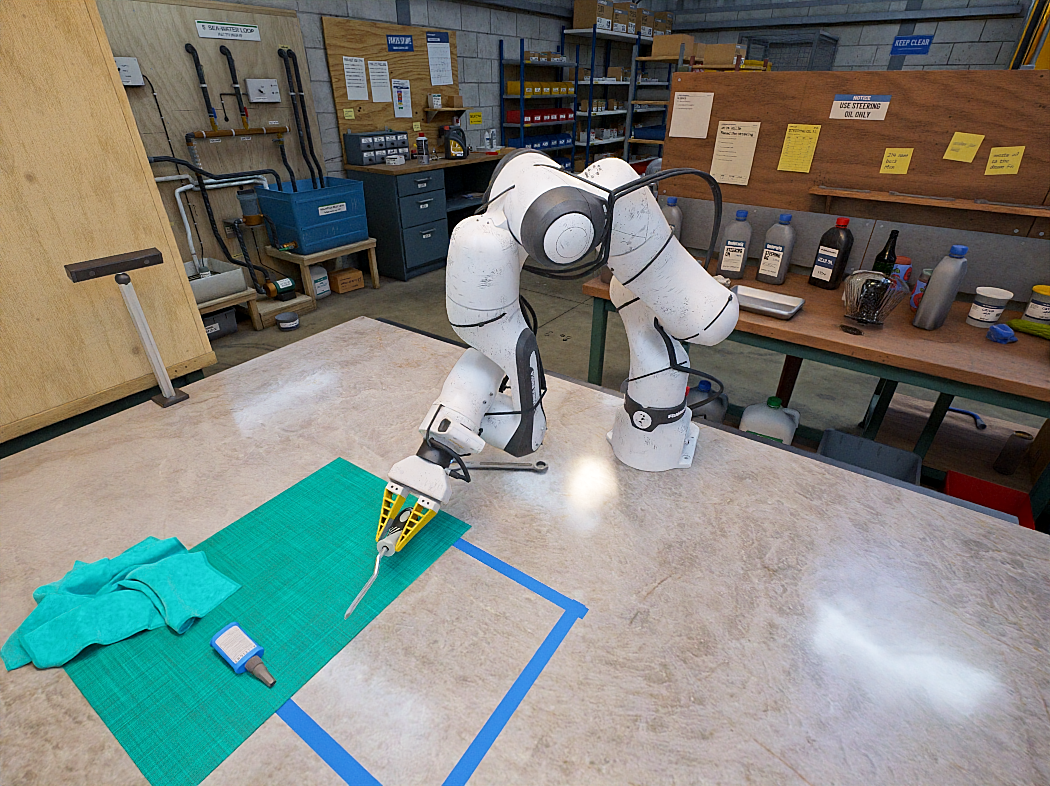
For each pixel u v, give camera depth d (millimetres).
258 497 976
